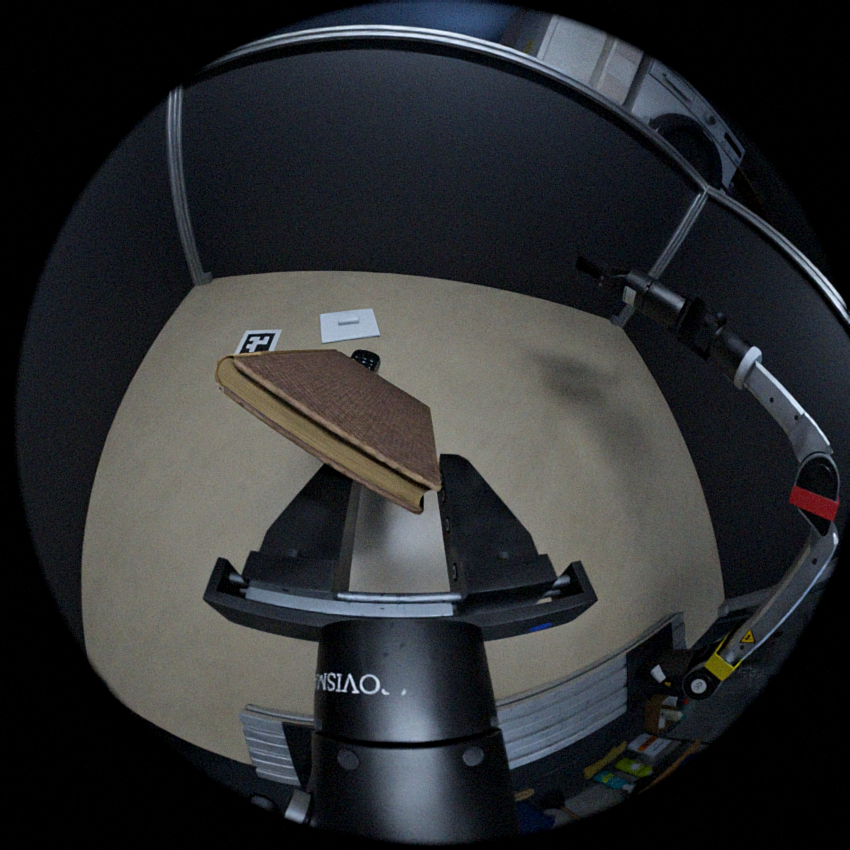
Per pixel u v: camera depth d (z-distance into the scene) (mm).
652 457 524
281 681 198
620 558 378
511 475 426
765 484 313
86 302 160
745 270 316
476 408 482
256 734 117
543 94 253
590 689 217
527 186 471
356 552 319
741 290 349
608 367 663
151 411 328
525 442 466
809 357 179
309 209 475
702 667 126
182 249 414
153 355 385
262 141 289
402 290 634
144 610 168
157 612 178
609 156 359
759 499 324
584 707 199
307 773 96
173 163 209
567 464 460
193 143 206
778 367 279
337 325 514
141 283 306
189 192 312
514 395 519
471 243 613
